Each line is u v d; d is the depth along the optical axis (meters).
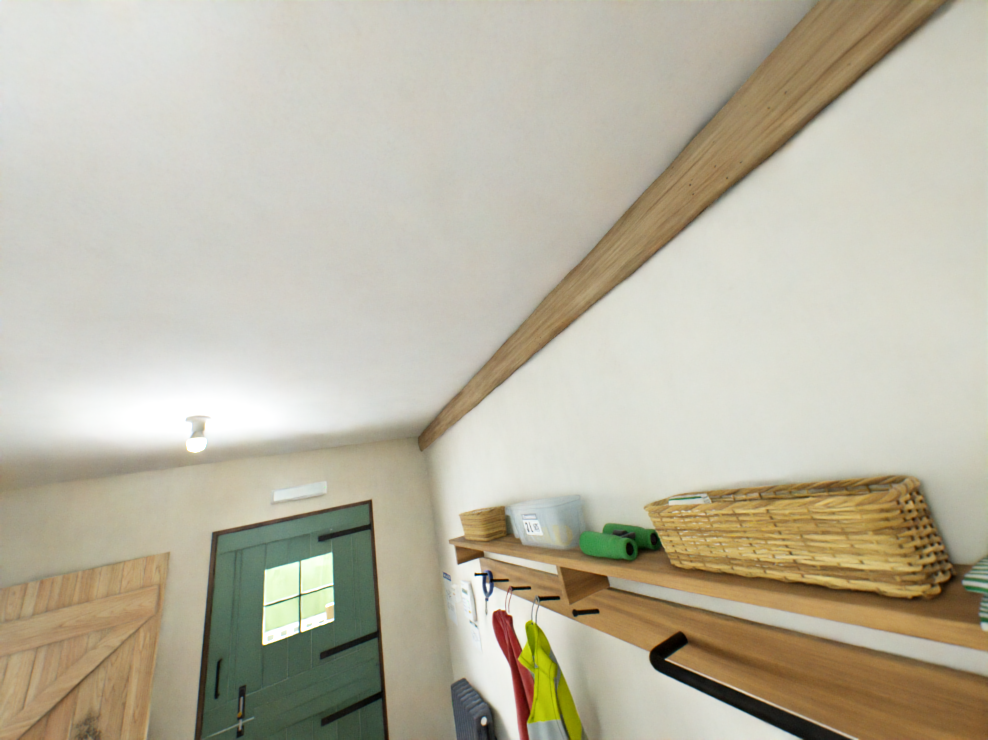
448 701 2.192
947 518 0.402
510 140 0.562
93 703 1.543
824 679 0.495
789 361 0.536
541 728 0.921
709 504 0.511
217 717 1.764
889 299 0.438
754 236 0.574
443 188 0.621
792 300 0.530
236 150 0.488
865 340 0.459
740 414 0.603
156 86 0.404
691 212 0.639
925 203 0.409
